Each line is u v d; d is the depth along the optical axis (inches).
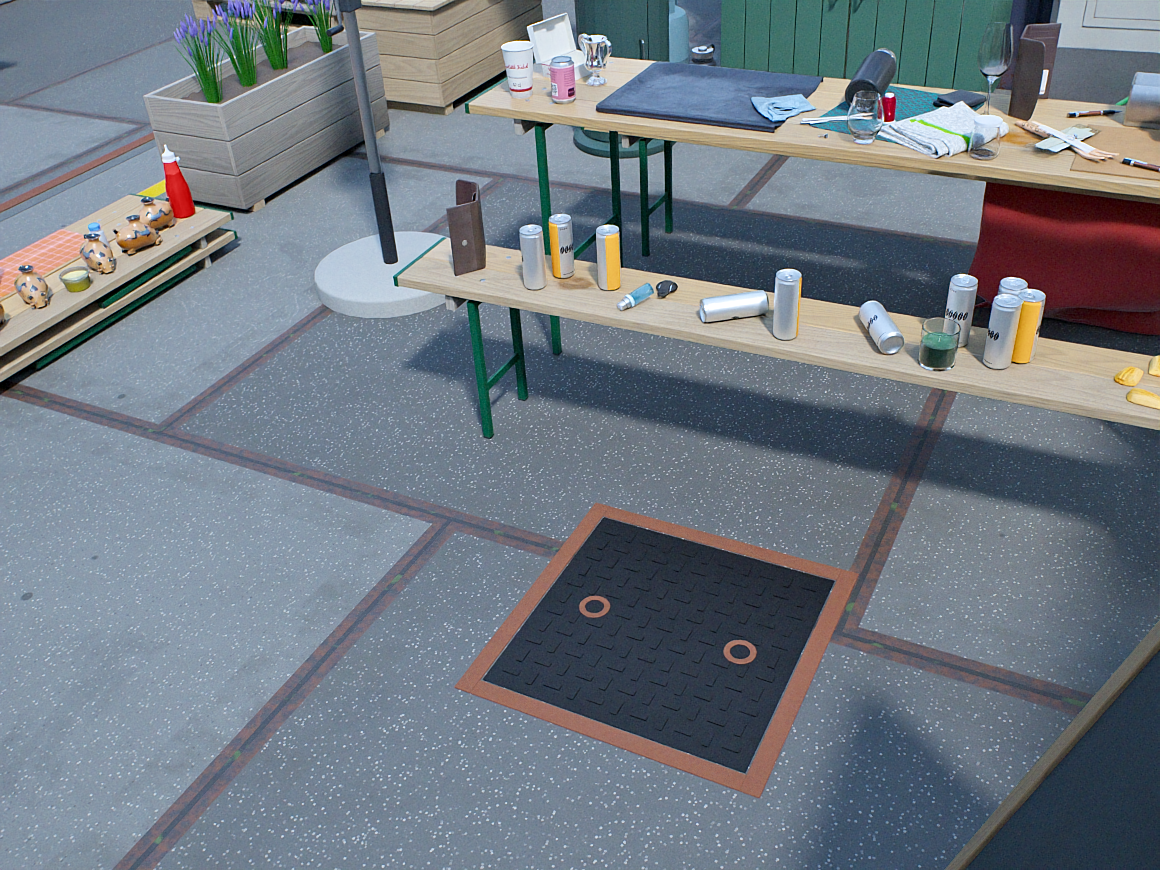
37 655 100.27
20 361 137.63
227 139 170.08
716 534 108.56
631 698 92.32
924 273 149.38
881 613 98.70
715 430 122.70
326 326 146.66
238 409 131.51
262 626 101.69
